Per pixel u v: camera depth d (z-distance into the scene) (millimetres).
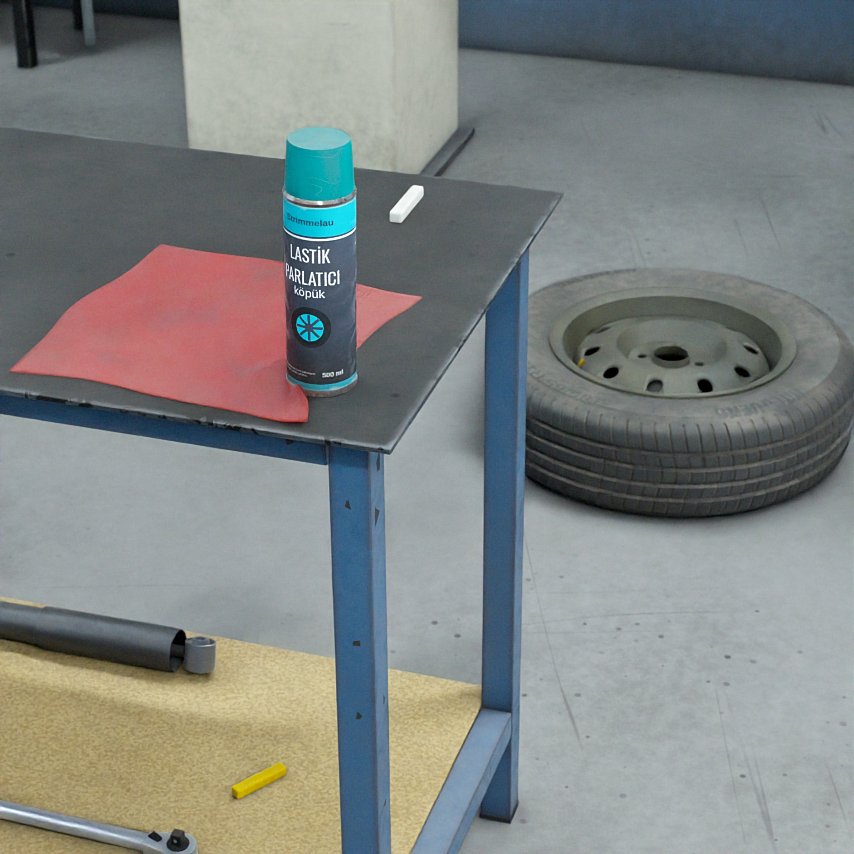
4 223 2160
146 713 2507
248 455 3423
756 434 3158
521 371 2289
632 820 2598
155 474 3370
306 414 1767
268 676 2573
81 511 3268
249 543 3181
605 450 3183
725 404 3187
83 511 3268
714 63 5082
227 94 4319
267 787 2382
